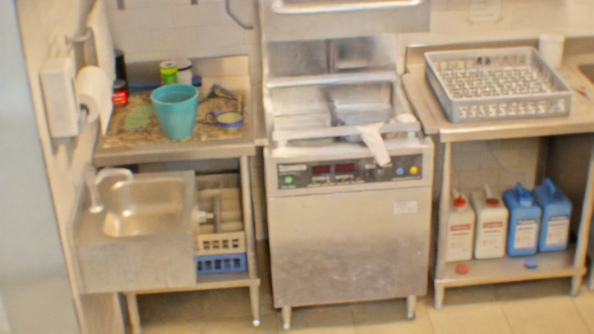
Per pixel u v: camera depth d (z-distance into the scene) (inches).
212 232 139.81
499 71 144.30
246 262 138.55
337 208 128.80
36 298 103.16
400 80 145.06
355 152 124.25
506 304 144.27
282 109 146.84
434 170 160.77
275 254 131.94
